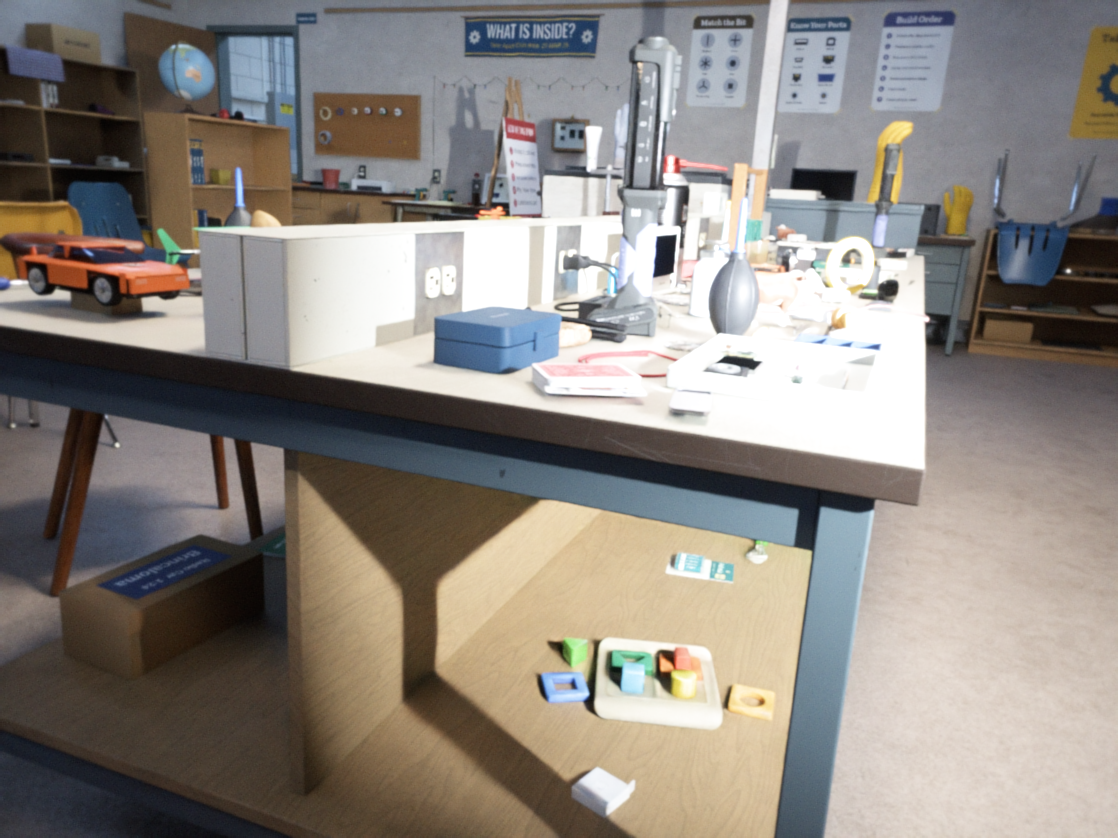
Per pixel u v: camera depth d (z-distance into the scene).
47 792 1.350
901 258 2.937
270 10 7.782
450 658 1.320
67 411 3.346
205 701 1.184
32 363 0.978
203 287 0.828
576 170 3.736
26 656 1.271
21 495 2.503
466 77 7.218
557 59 6.907
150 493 2.568
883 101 6.109
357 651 1.073
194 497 2.555
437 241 1.027
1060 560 2.455
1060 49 5.673
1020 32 5.733
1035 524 2.724
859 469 0.635
